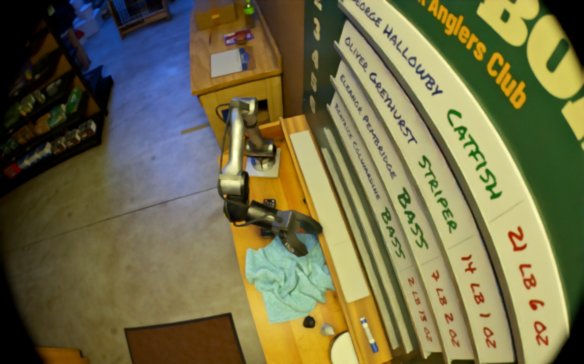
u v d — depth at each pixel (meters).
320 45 0.663
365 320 0.750
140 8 3.346
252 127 0.874
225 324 1.624
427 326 0.441
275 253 1.051
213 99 1.438
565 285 0.145
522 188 0.196
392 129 0.420
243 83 1.407
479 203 0.253
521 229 0.201
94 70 2.311
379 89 0.427
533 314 0.179
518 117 0.185
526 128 0.179
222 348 1.551
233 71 1.361
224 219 1.944
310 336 0.928
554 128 0.145
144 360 1.462
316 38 0.674
